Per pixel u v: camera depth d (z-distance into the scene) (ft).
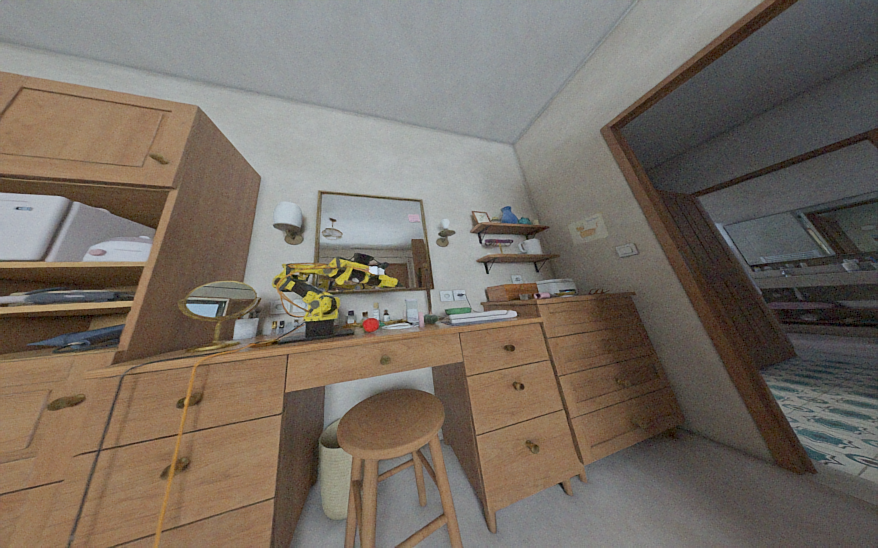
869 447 2.372
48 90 1.949
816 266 7.497
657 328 3.124
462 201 4.784
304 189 3.773
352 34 3.364
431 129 5.311
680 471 2.244
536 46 3.710
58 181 1.804
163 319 1.849
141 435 1.331
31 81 1.933
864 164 6.705
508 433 1.972
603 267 3.825
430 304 3.283
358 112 4.715
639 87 3.224
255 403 1.537
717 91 4.849
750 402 2.367
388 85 4.184
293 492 1.705
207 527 1.282
